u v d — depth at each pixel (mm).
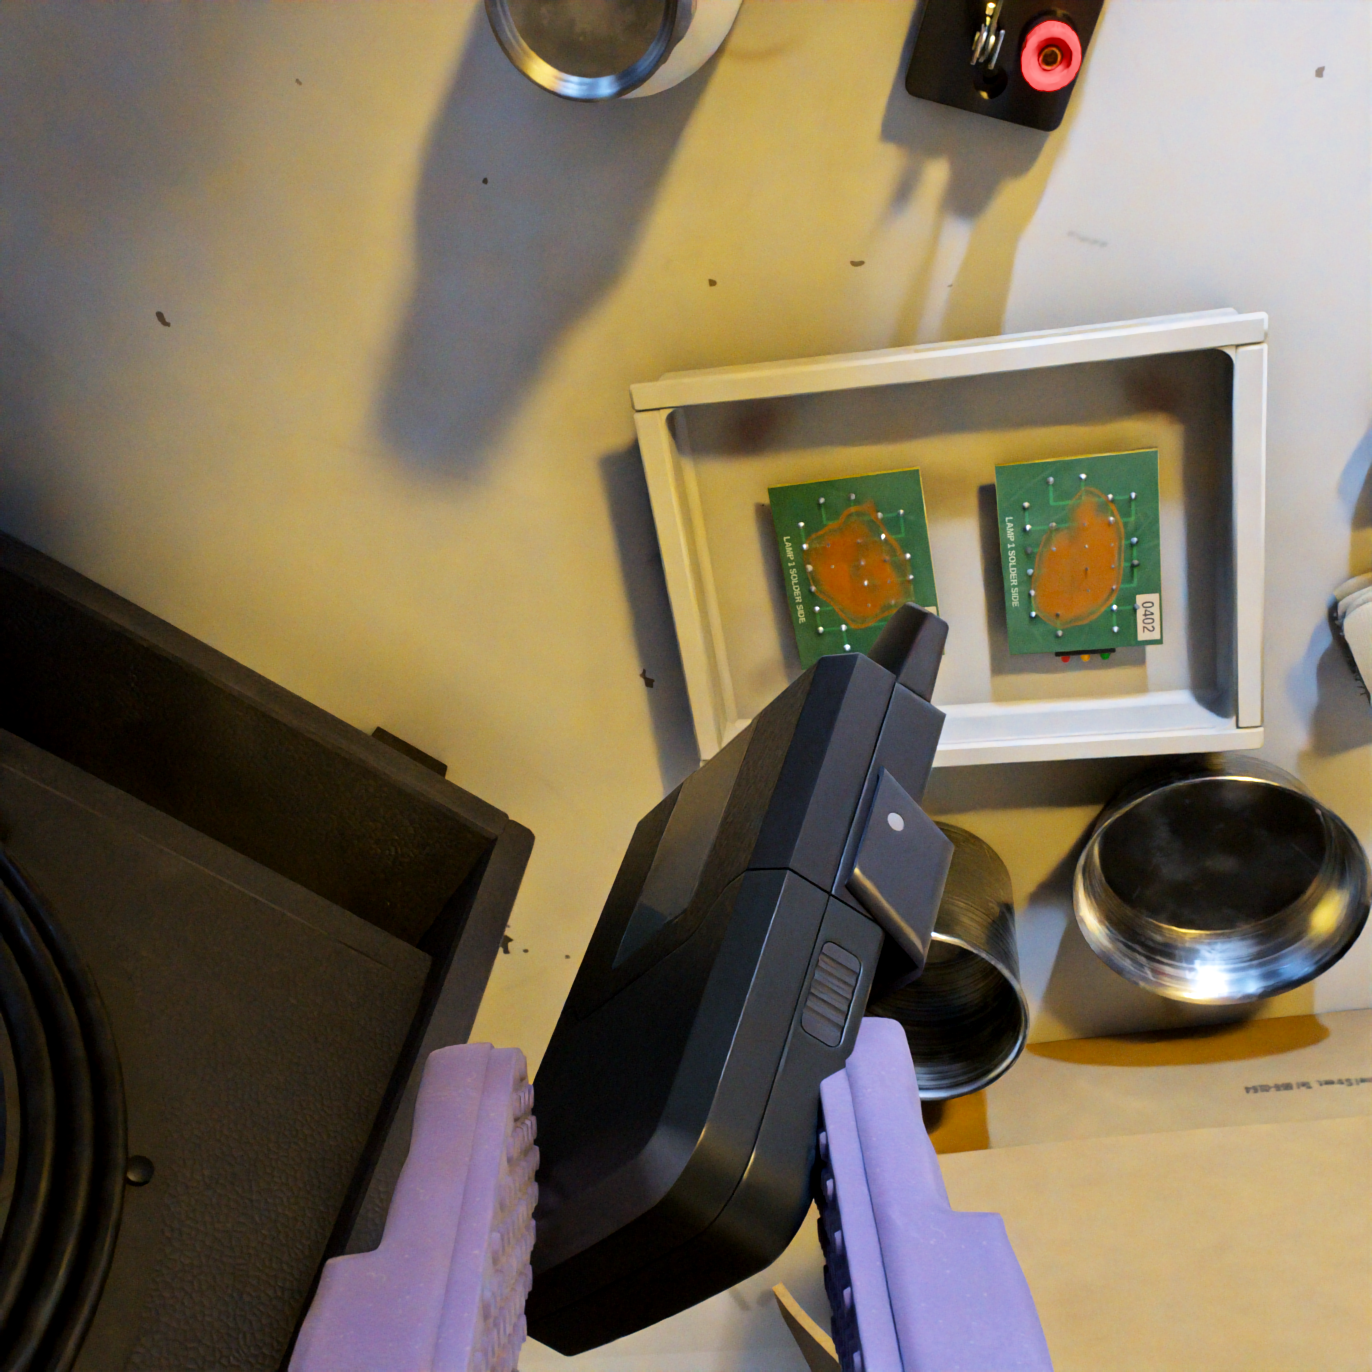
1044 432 573
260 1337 464
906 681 238
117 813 559
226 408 610
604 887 700
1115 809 624
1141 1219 590
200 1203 481
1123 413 566
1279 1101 655
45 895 511
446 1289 171
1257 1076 668
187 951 536
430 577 635
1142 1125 664
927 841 221
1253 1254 575
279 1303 473
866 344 569
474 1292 170
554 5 430
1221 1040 688
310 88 550
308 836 627
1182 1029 698
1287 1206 579
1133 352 534
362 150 558
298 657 661
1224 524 580
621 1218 197
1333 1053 668
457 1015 547
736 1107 194
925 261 553
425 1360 161
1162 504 581
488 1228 179
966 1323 161
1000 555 598
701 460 593
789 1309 650
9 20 552
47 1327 428
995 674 622
